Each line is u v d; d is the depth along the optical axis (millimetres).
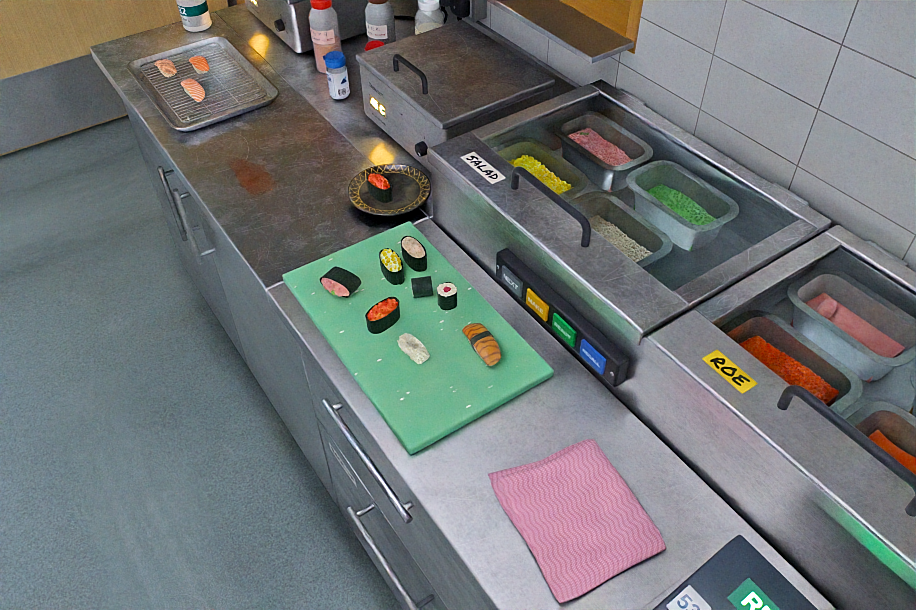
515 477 972
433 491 968
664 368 940
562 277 1052
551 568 887
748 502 923
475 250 1262
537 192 1152
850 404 918
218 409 2113
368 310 1131
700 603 804
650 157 1277
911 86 989
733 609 797
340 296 1194
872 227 1121
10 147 2965
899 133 1028
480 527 933
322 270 1236
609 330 1023
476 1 1668
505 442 1018
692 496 957
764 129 1210
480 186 1165
